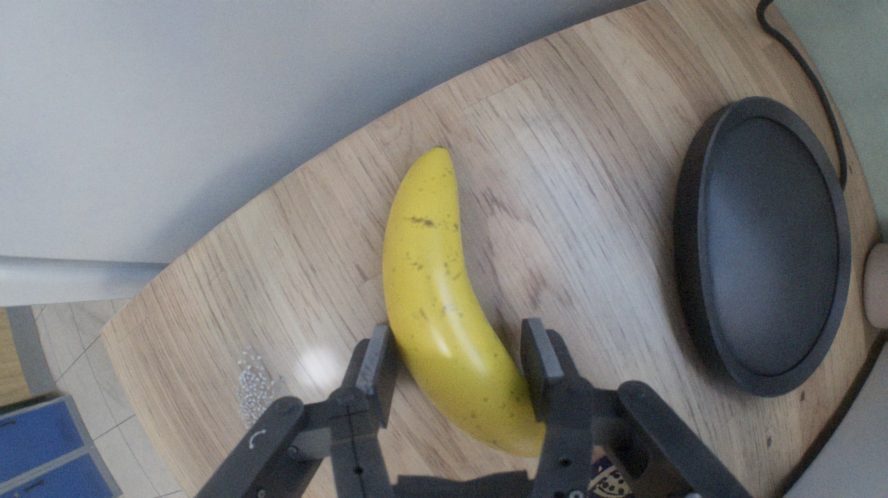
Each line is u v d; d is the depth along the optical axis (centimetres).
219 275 15.3
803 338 12.8
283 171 20.2
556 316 14.9
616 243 15.1
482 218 15.3
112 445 101.2
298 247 15.3
